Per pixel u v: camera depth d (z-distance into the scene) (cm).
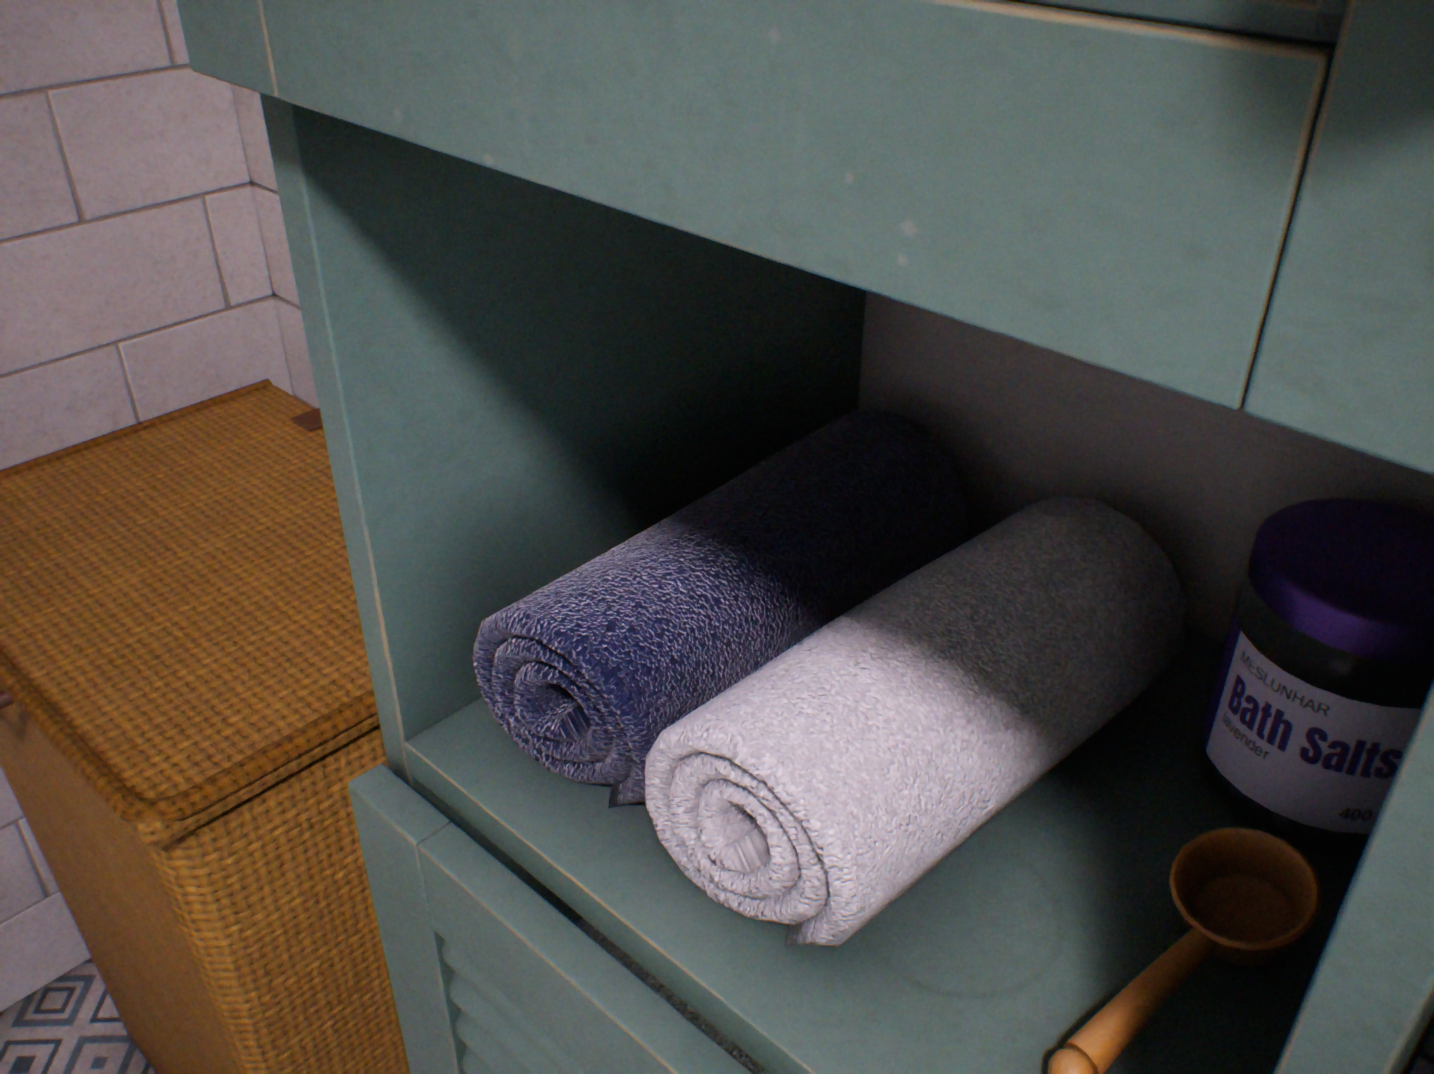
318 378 42.9
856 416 59.2
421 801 50.7
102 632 76.0
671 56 22.9
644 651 44.7
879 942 42.4
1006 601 46.1
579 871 45.0
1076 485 58.9
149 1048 109.4
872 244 21.4
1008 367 58.9
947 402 62.3
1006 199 19.3
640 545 49.6
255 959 72.5
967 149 19.4
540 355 48.3
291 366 116.5
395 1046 86.2
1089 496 58.6
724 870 42.8
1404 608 40.9
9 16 89.5
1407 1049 27.2
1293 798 45.0
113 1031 119.0
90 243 99.5
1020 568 47.8
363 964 79.9
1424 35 14.5
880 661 42.9
